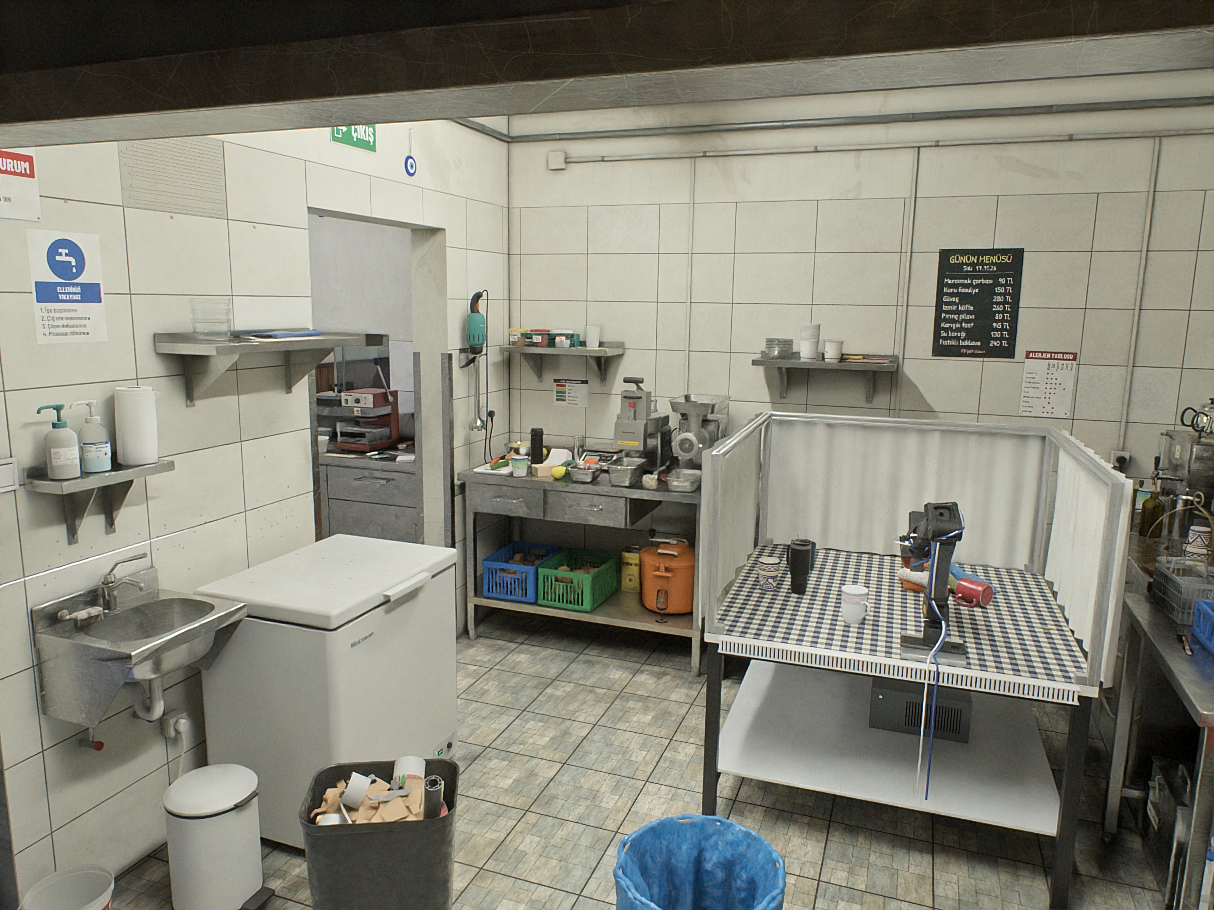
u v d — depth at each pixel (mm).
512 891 2590
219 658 2702
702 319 4437
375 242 5043
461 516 4476
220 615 2464
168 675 2755
